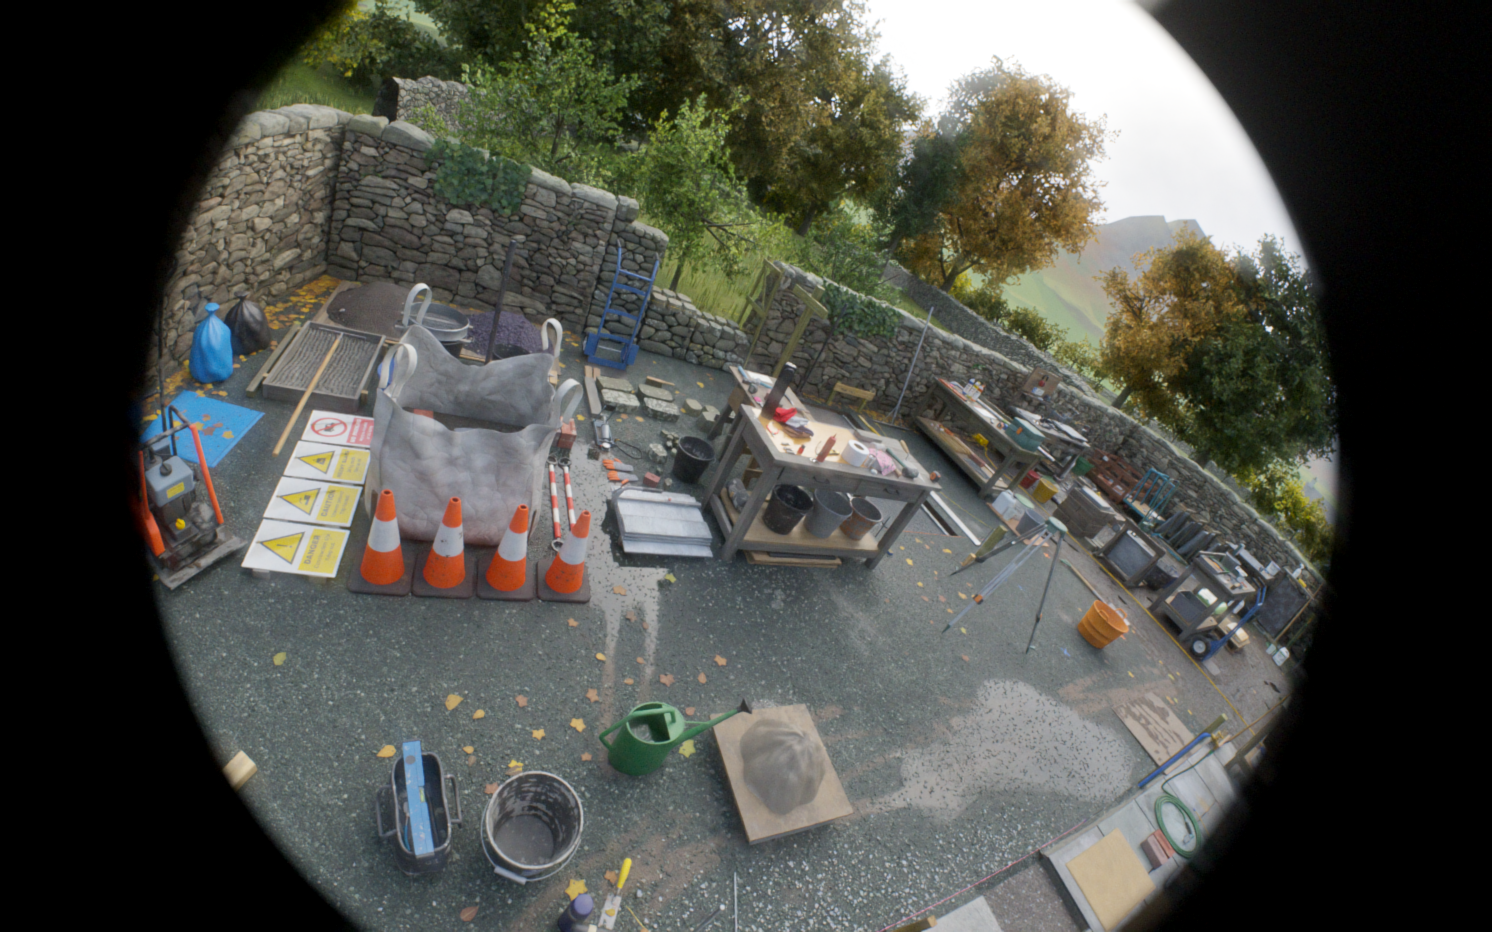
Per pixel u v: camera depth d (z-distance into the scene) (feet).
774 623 10.538
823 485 11.055
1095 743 11.455
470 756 6.190
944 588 14.441
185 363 8.882
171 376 8.416
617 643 8.600
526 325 15.236
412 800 4.903
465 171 14.079
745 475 13.481
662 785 6.974
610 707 7.609
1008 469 27.014
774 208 128.066
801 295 18.858
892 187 85.976
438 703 6.553
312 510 7.782
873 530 15.448
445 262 15.294
